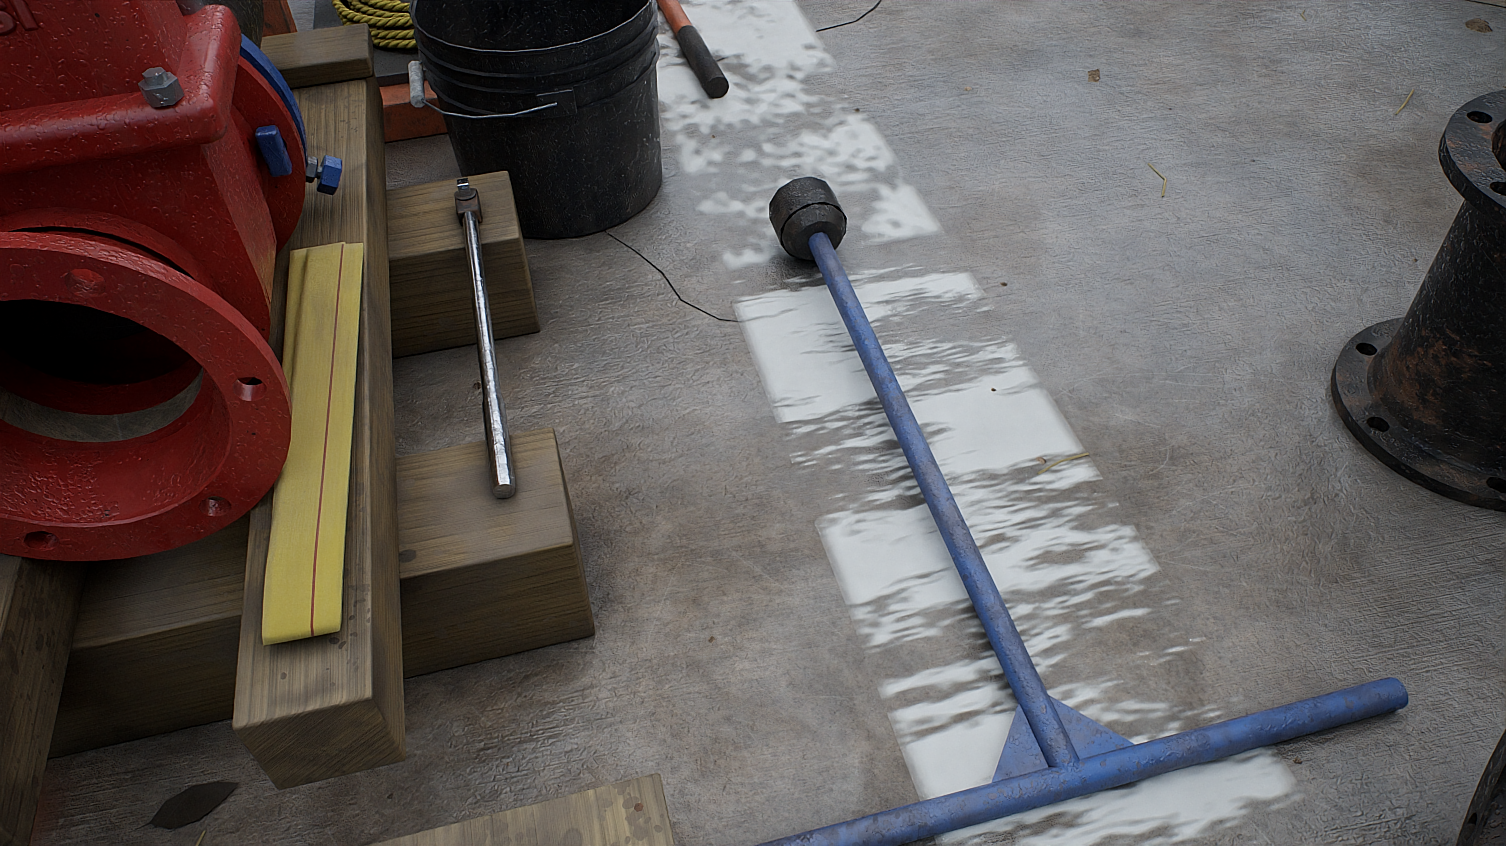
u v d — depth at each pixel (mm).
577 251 1421
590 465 1159
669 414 1209
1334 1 1856
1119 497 1108
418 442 1189
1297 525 1077
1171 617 1007
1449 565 1039
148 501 811
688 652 995
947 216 1453
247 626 752
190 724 950
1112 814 878
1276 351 1253
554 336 1305
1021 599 1025
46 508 792
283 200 1007
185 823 892
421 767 923
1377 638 985
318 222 1086
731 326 1309
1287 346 1258
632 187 1438
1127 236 1412
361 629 748
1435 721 927
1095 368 1241
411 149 1606
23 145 688
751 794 899
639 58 1324
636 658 992
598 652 998
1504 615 998
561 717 953
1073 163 1533
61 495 799
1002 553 1062
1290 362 1239
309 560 763
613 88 1319
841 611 1022
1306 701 918
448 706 963
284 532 781
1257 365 1238
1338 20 1808
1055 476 1129
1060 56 1747
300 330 939
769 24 1849
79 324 831
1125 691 955
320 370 903
